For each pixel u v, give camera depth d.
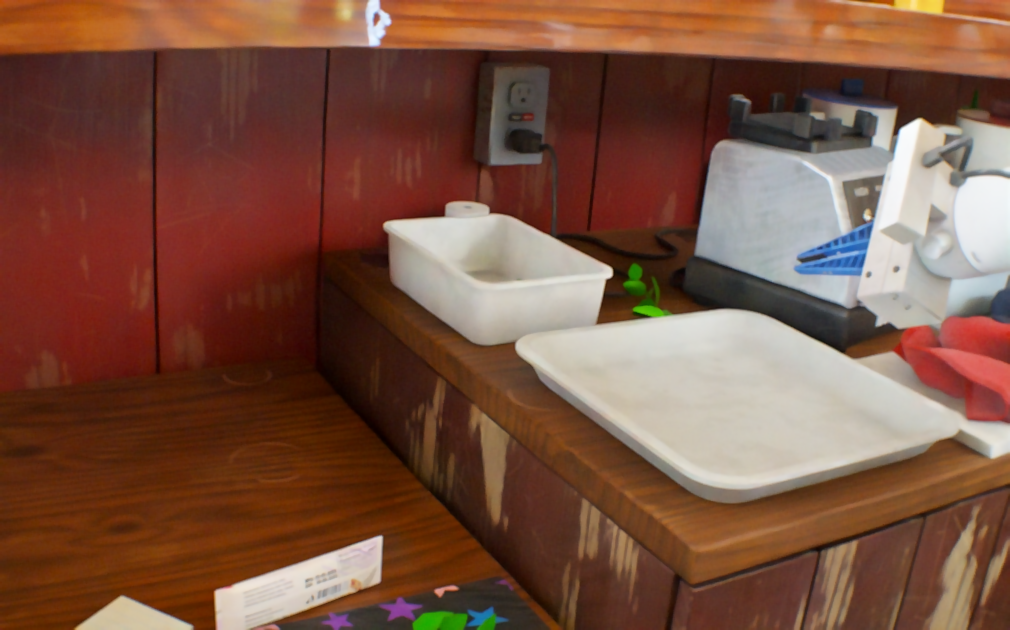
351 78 1.240
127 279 1.187
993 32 1.149
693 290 1.202
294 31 0.772
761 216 1.125
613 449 0.857
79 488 0.969
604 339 1.017
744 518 0.768
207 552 0.896
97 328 1.187
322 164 1.266
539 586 0.915
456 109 1.320
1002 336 0.969
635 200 1.500
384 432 1.176
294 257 1.280
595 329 1.015
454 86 1.308
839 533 0.800
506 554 0.961
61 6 0.684
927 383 0.989
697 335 1.071
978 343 0.981
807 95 1.467
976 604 0.959
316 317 1.321
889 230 0.761
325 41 0.787
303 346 1.325
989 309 1.264
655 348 1.045
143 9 0.713
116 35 0.709
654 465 0.831
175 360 1.247
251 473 1.033
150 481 0.997
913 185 0.758
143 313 1.209
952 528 0.884
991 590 0.963
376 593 0.867
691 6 0.936
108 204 1.148
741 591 0.763
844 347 1.082
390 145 1.293
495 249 1.248
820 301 1.092
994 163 1.430
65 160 1.107
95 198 1.138
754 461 0.846
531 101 1.313
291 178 1.244
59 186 1.113
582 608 0.858
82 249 1.149
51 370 1.175
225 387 1.211
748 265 1.148
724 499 0.775
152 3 0.714
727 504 0.786
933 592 0.905
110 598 0.817
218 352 1.271
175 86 1.140
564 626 0.886
